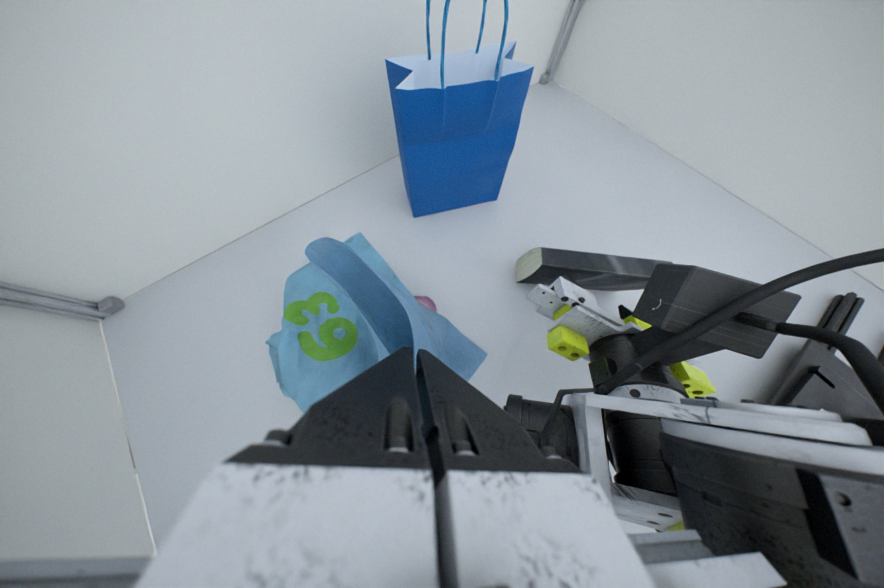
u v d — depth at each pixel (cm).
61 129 23.5
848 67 32.6
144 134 27.2
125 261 35.2
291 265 41.7
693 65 43.4
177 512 28.5
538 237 44.4
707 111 45.3
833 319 36.9
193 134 29.8
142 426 32.0
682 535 6.9
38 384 27.4
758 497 7.3
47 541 21.6
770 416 7.9
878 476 6.3
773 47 36.2
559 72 61.4
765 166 43.5
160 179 31.0
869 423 28.8
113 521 25.9
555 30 53.8
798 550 6.5
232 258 42.1
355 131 42.5
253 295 39.4
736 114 42.7
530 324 38.0
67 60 21.1
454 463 5.5
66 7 19.4
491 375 35.0
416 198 41.3
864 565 5.5
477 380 34.7
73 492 24.7
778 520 6.9
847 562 5.7
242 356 35.7
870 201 37.0
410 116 28.2
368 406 6.7
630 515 14.8
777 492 6.9
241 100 30.2
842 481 6.0
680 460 9.2
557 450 15.8
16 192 24.6
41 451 24.6
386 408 6.8
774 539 6.9
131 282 37.9
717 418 8.6
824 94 35.1
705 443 8.6
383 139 47.2
